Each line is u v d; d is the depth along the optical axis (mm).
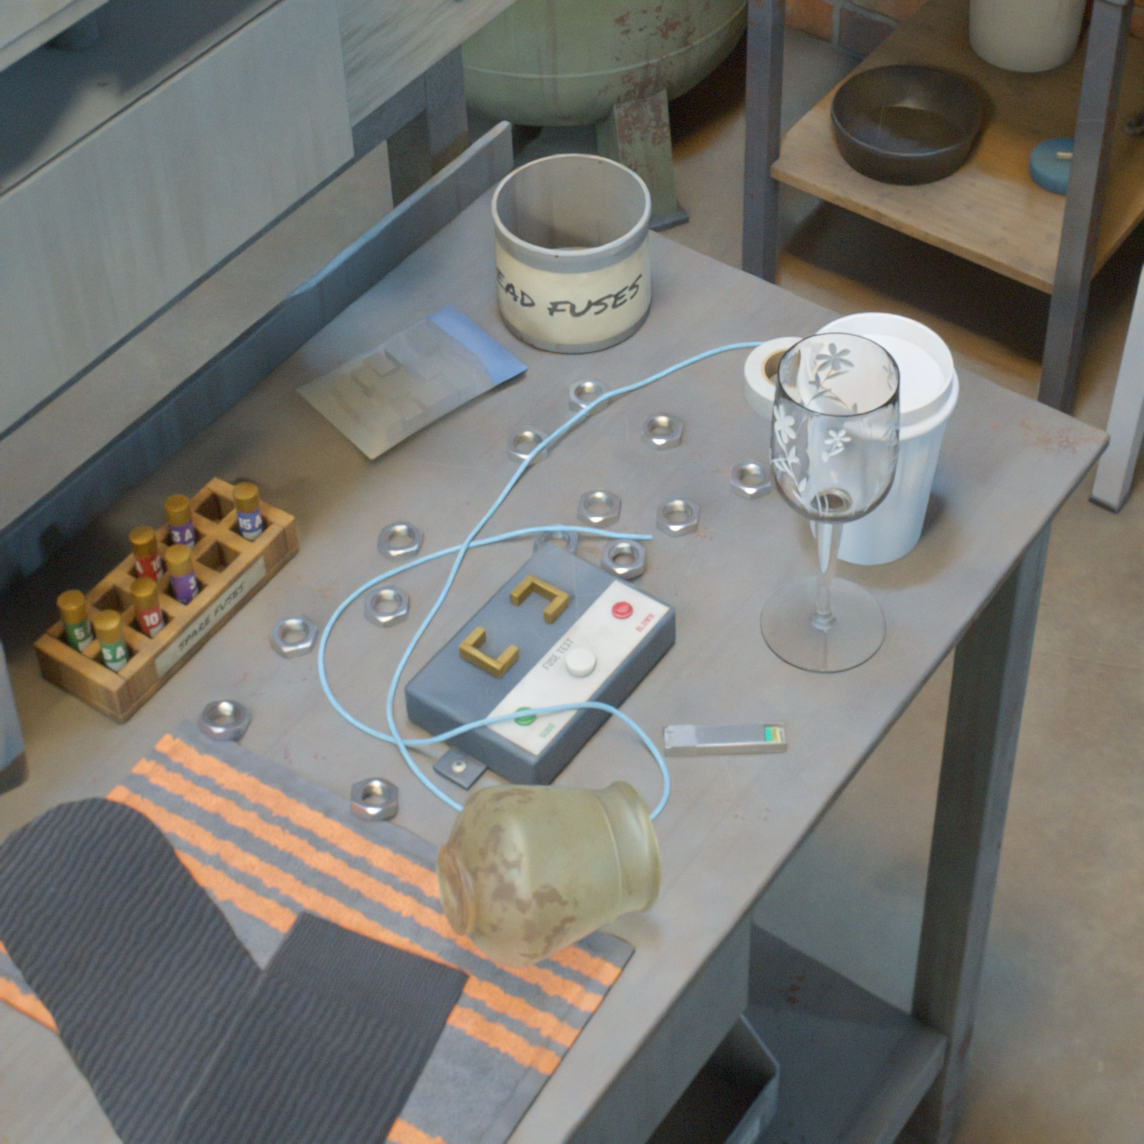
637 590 1292
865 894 2175
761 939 1894
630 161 2851
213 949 1147
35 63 1146
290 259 2869
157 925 1158
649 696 1274
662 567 1345
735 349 1483
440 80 1563
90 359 1162
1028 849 2211
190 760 1238
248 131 1200
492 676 1247
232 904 1171
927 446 1284
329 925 1157
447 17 1506
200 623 1290
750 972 1871
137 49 1155
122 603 1306
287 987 1129
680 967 1147
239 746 1245
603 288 1450
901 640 1302
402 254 1546
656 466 1406
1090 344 2742
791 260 2860
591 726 1245
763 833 1206
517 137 3051
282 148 1230
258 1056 1099
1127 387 2423
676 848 1199
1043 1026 2071
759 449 1416
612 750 1246
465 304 1518
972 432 1426
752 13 2516
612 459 1410
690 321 1504
